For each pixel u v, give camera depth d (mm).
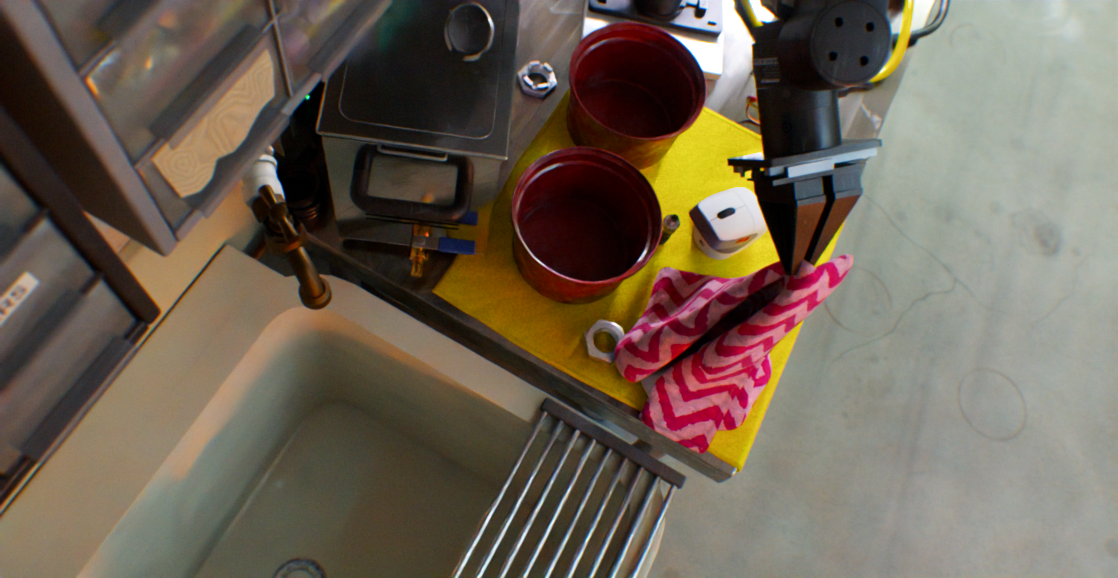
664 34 1021
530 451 995
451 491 1192
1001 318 2138
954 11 2548
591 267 984
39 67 324
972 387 2044
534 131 1051
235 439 985
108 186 419
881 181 2245
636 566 864
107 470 823
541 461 890
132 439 838
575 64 998
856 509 1870
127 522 825
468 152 748
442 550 1158
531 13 1125
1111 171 2400
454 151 746
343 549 1137
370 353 986
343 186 823
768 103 648
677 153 1073
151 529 888
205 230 881
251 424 1010
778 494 1853
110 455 829
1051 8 2628
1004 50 2519
